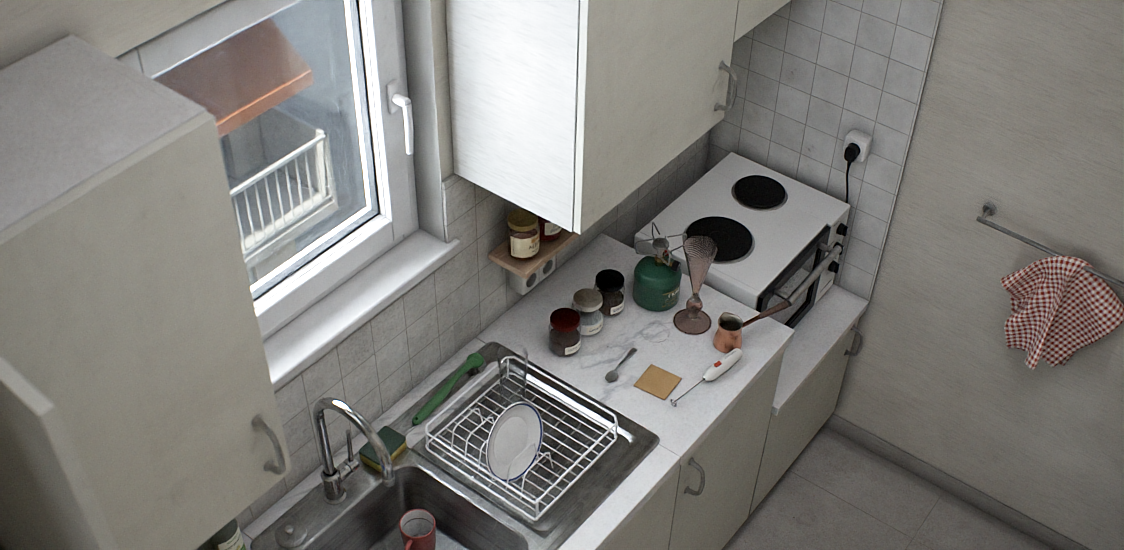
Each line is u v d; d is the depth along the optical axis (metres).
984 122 2.828
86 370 1.390
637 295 2.903
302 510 2.422
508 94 2.218
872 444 3.701
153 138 1.350
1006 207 2.917
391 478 2.213
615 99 2.186
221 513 1.744
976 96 2.803
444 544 2.570
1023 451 3.309
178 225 1.418
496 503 2.456
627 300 2.934
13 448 1.186
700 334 2.846
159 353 1.487
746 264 3.007
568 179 2.240
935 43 2.799
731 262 3.007
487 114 2.290
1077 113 2.644
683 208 3.179
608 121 2.202
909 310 3.315
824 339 3.262
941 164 2.979
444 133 2.378
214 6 1.738
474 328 2.806
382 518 2.548
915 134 2.983
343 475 2.423
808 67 3.078
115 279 1.369
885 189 3.130
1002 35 2.667
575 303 2.781
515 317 2.882
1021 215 2.899
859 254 3.313
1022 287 2.919
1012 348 3.142
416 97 2.340
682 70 2.360
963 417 3.395
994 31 2.675
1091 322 2.853
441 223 2.524
